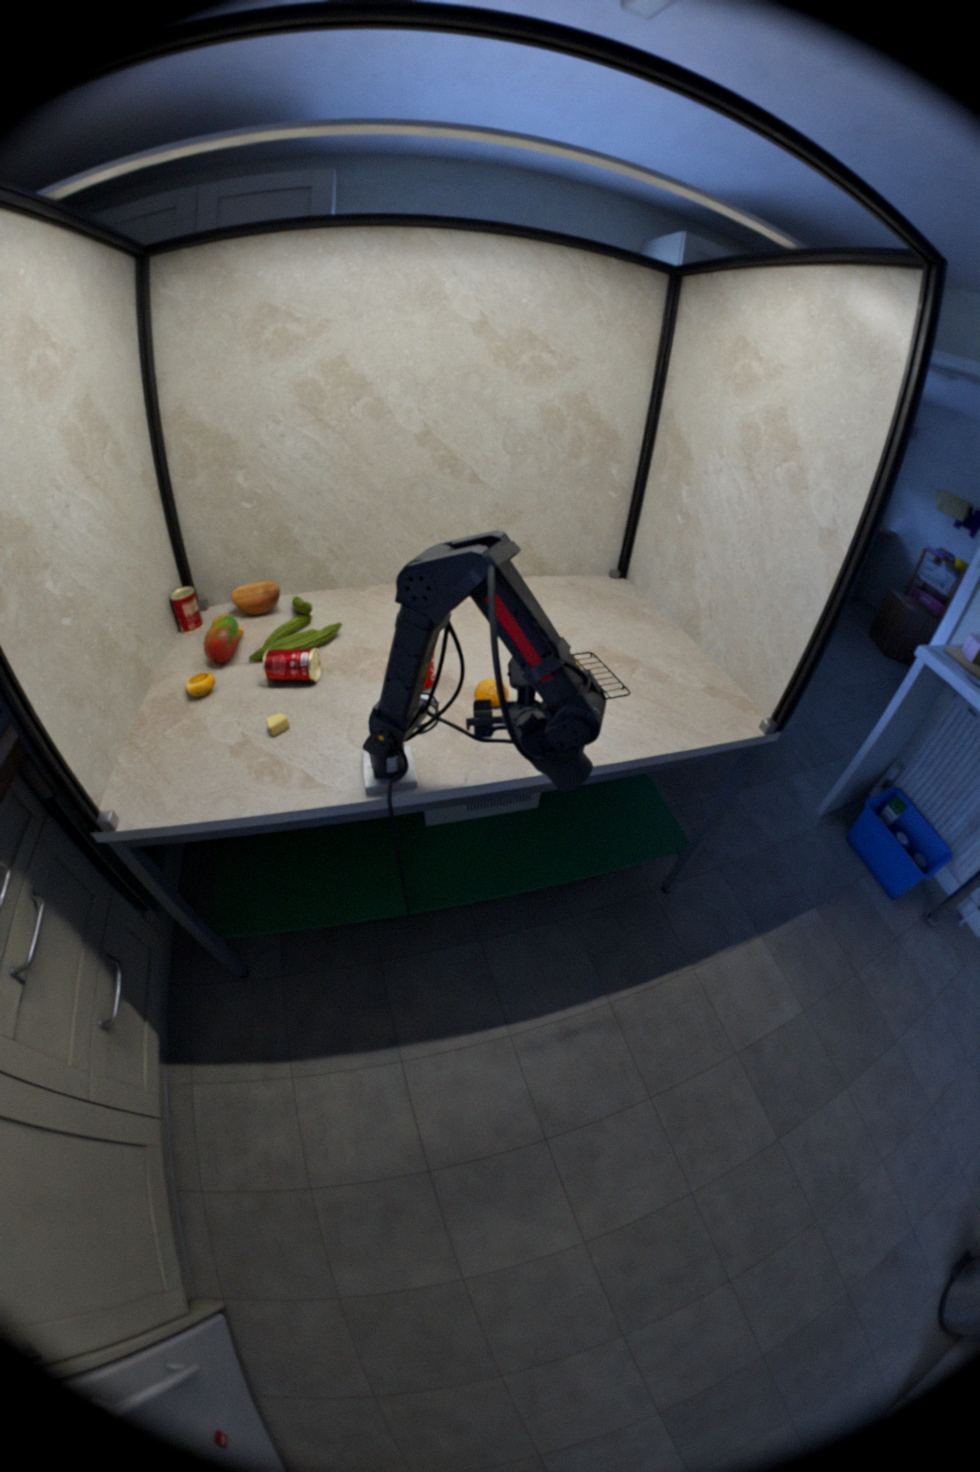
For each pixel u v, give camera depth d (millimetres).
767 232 478
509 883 1224
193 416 857
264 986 1123
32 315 292
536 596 1364
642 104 462
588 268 839
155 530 931
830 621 763
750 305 706
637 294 907
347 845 1267
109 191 508
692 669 1132
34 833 596
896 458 532
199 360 766
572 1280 604
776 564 901
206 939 938
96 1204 350
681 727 950
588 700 545
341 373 915
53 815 687
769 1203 705
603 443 1220
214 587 1190
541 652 519
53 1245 202
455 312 875
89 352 484
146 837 656
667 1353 411
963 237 407
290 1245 605
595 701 566
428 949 1281
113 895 836
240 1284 486
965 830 1317
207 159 579
